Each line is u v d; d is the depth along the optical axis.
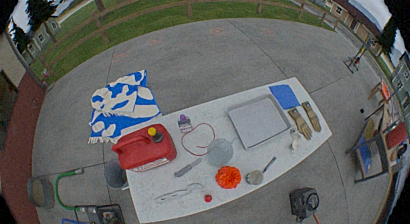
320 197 1.028
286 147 0.711
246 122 0.799
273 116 0.812
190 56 2.244
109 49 2.676
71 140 1.507
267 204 1.120
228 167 0.610
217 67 2.083
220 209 1.140
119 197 1.175
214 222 1.070
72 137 1.533
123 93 1.810
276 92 0.901
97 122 1.632
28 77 1.307
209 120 0.818
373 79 2.384
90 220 0.698
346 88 1.917
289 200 1.102
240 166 0.678
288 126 0.757
